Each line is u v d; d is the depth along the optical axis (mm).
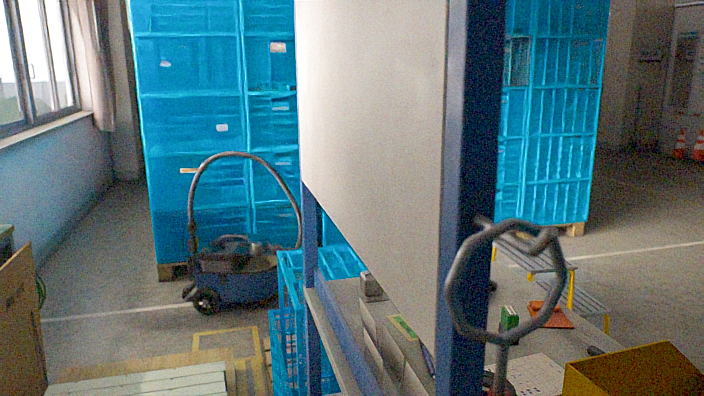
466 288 377
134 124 6355
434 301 412
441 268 396
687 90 7558
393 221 500
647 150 8175
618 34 7838
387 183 509
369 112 552
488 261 376
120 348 2600
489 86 342
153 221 3293
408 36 425
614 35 7919
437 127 382
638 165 7037
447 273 386
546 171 4307
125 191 5857
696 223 4501
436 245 400
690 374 708
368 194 580
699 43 7293
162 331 2766
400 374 761
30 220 3537
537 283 2731
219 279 2878
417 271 445
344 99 658
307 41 890
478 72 338
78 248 4036
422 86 404
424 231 422
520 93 3835
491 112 347
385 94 495
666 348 678
